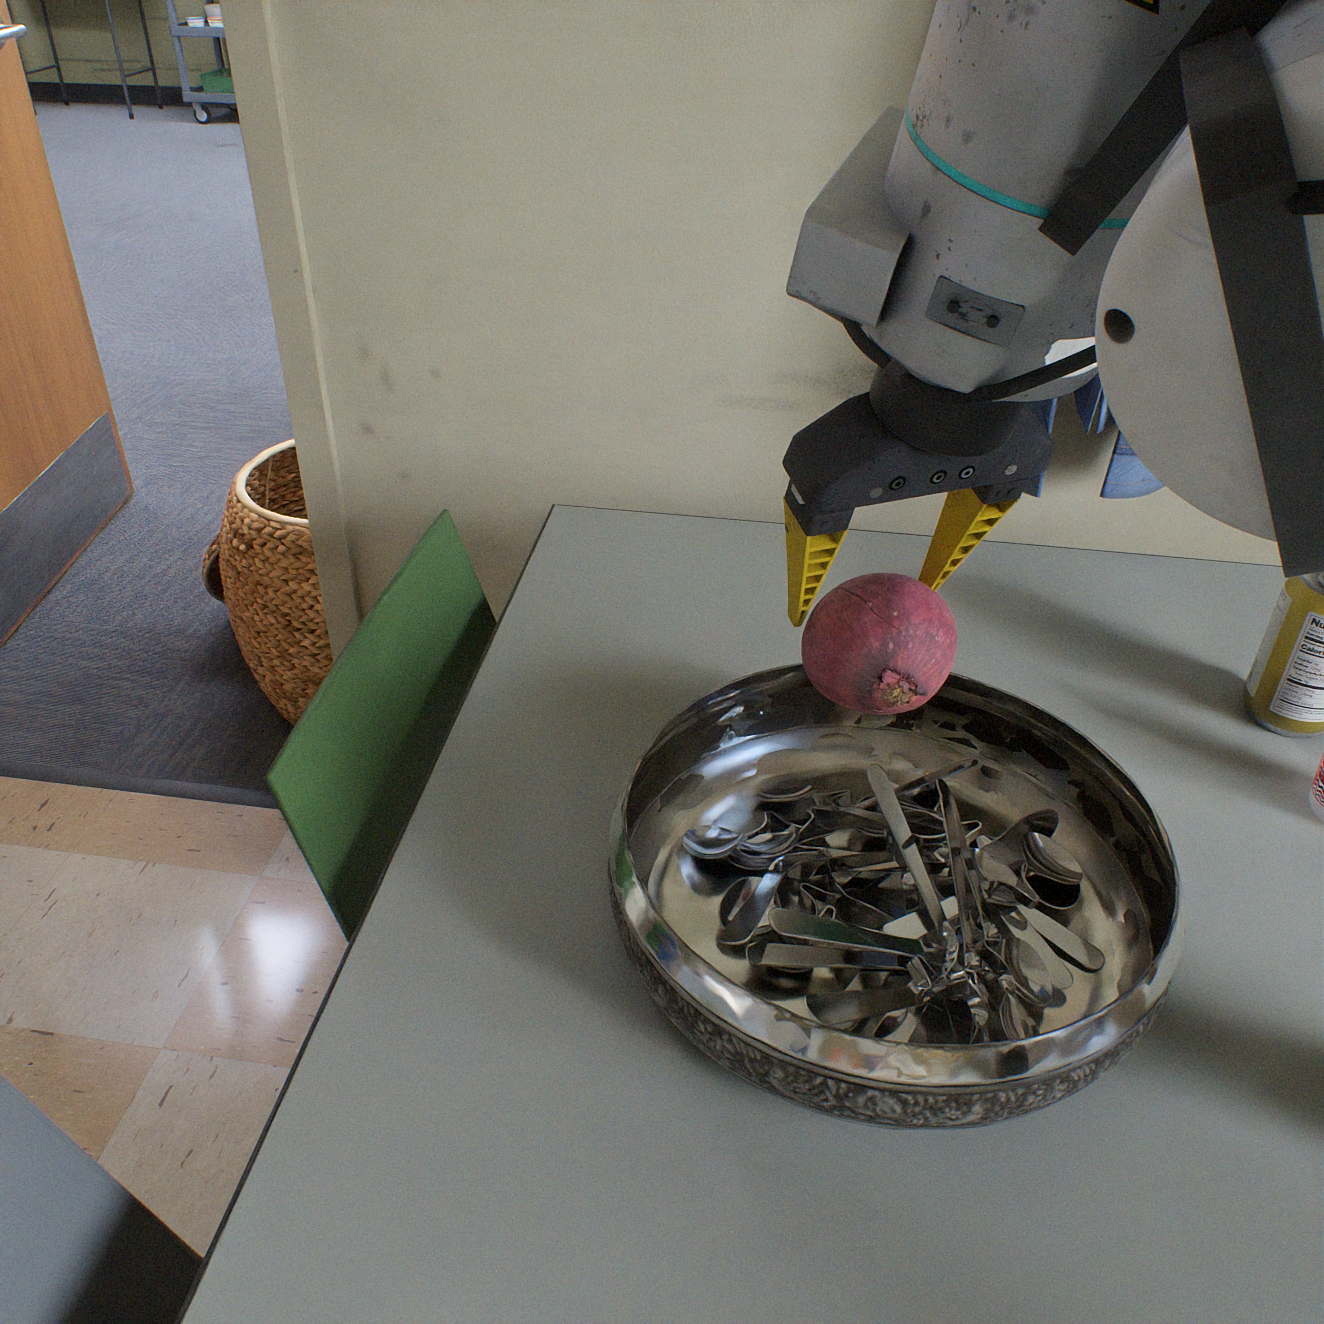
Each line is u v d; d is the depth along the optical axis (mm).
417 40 1066
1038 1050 515
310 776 706
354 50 1079
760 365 1201
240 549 1733
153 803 1811
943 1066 510
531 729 814
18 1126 502
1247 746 814
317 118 1119
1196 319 224
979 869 676
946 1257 510
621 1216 523
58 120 6392
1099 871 694
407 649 853
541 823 735
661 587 975
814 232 383
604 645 902
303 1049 594
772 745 779
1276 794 772
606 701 843
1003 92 328
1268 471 228
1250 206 196
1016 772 751
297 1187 531
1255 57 223
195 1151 1327
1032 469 490
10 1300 485
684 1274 502
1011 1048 511
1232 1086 584
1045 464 492
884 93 1038
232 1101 1382
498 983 630
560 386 1246
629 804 697
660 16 1027
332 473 1335
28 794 1822
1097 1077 545
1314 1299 496
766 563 1012
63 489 2346
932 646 523
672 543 1038
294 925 1612
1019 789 749
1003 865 679
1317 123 195
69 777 1854
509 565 1389
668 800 732
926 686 528
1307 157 197
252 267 4149
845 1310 490
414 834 725
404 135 1118
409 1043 597
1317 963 652
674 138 1085
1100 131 323
